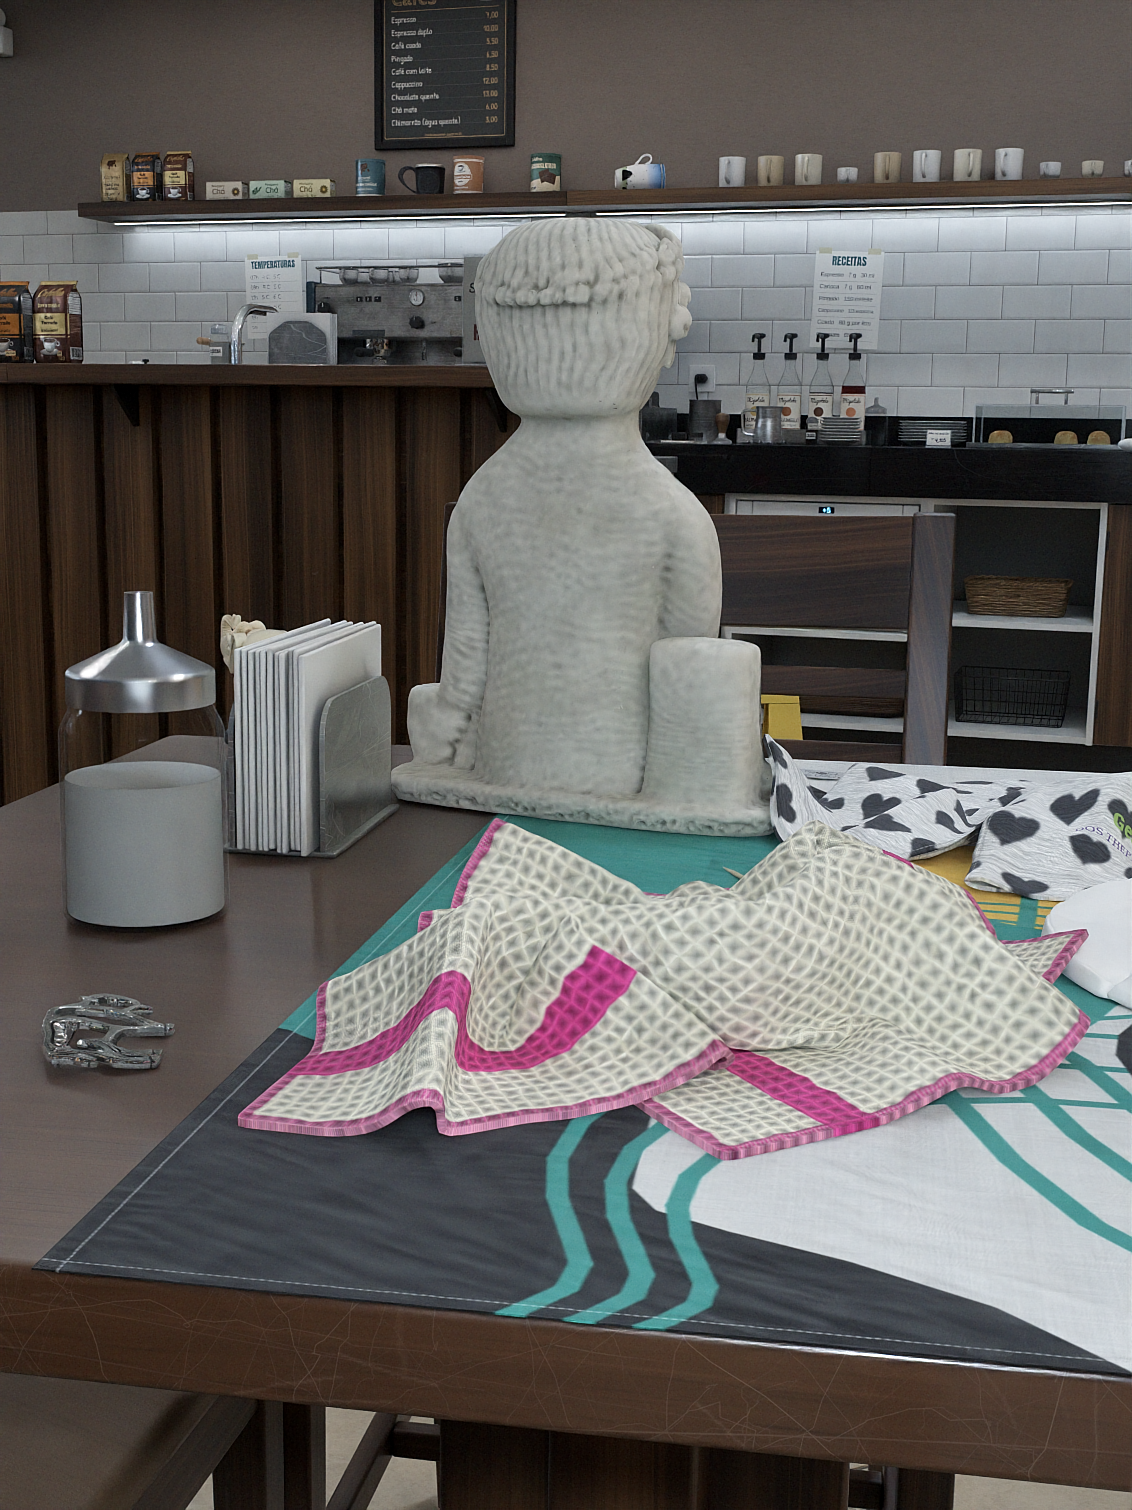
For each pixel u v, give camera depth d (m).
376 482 3.722
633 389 0.971
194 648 3.911
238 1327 0.462
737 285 5.764
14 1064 0.616
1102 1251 0.485
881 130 5.556
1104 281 5.433
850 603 1.467
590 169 5.845
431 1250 0.479
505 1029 0.636
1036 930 0.797
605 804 0.984
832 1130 0.558
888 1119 0.569
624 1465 0.775
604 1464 0.777
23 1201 0.509
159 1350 0.467
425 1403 0.457
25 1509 0.861
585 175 5.853
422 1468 1.723
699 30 5.672
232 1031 0.653
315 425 3.742
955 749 5.214
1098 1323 0.445
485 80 5.893
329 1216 0.499
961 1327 0.442
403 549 3.758
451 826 0.992
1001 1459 0.434
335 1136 0.555
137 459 3.879
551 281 0.948
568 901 0.632
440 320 5.530
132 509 3.902
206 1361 0.466
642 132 5.776
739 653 0.959
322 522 3.773
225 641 1.111
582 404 0.966
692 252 5.790
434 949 0.608
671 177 5.771
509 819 1.005
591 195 5.656
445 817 1.014
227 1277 0.462
